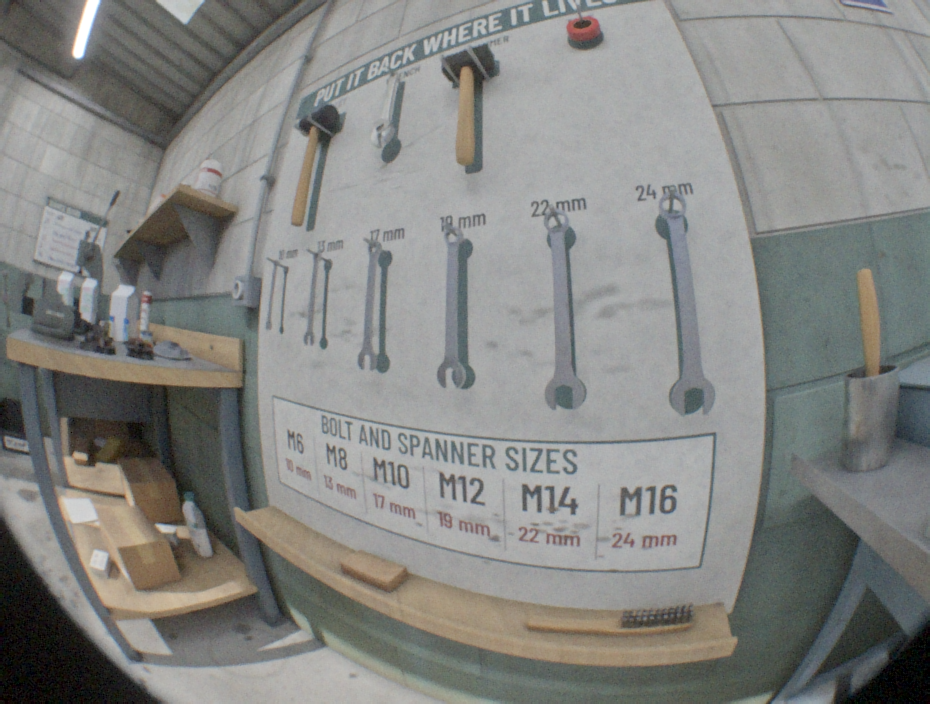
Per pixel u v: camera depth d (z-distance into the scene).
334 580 0.361
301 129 0.734
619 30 0.554
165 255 1.267
